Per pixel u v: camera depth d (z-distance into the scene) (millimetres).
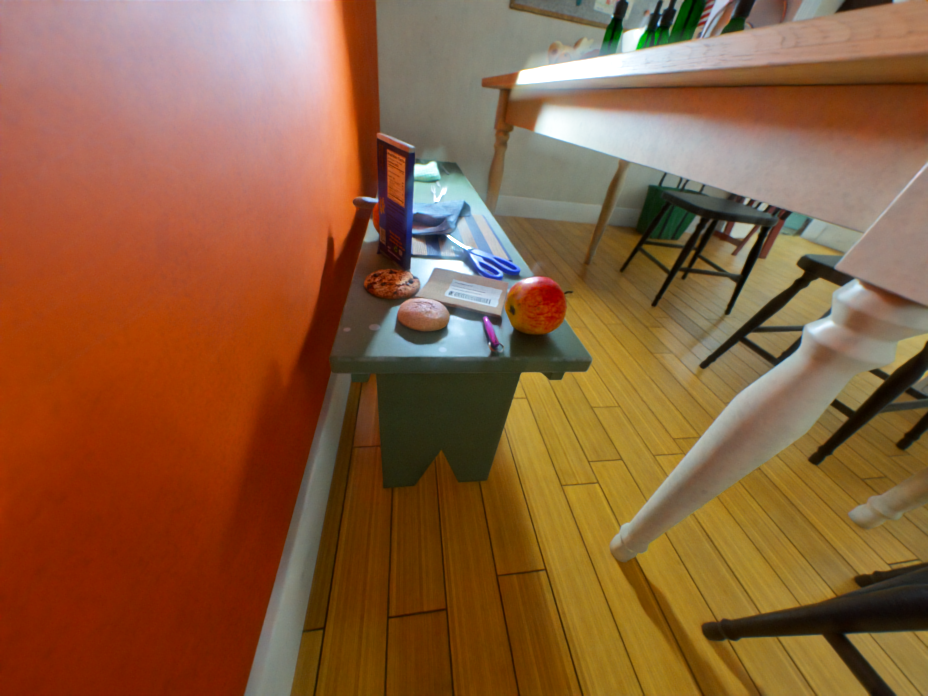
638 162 580
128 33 192
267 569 397
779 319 1612
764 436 362
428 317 375
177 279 235
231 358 310
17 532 139
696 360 1218
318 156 613
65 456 158
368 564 566
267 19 383
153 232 212
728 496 767
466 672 474
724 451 400
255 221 357
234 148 312
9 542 136
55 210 153
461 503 672
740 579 624
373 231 616
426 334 372
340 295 834
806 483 826
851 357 292
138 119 200
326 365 690
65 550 159
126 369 193
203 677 270
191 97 249
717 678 504
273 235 406
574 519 678
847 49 237
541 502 696
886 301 268
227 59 298
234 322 315
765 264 2350
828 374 314
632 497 733
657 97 537
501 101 1329
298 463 511
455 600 541
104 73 177
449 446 615
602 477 764
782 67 284
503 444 804
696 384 1100
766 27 290
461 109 2066
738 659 526
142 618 206
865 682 375
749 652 535
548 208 2531
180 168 237
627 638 530
